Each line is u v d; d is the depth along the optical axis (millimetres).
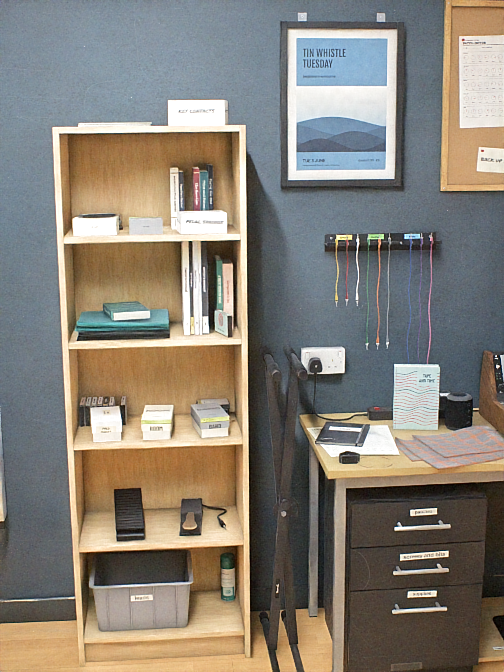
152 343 3004
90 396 3327
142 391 3341
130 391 3337
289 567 3222
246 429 3087
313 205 3295
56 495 3414
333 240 3323
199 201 3101
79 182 3179
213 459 3415
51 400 3343
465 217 3355
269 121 3224
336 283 3294
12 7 3073
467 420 3202
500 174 3325
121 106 3168
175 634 3210
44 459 3383
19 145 3161
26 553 3446
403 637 3040
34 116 3148
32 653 3280
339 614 2985
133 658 3237
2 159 3165
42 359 3311
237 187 3024
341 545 2939
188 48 3152
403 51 3196
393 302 3391
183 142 3186
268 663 3215
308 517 3522
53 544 3449
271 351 3384
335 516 2922
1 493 3278
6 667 3193
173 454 3398
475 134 3289
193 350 3330
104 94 3155
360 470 2864
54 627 3455
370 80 3217
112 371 3317
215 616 3325
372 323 3399
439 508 2962
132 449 3380
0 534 3423
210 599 3447
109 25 3113
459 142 3289
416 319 3411
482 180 3323
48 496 3412
